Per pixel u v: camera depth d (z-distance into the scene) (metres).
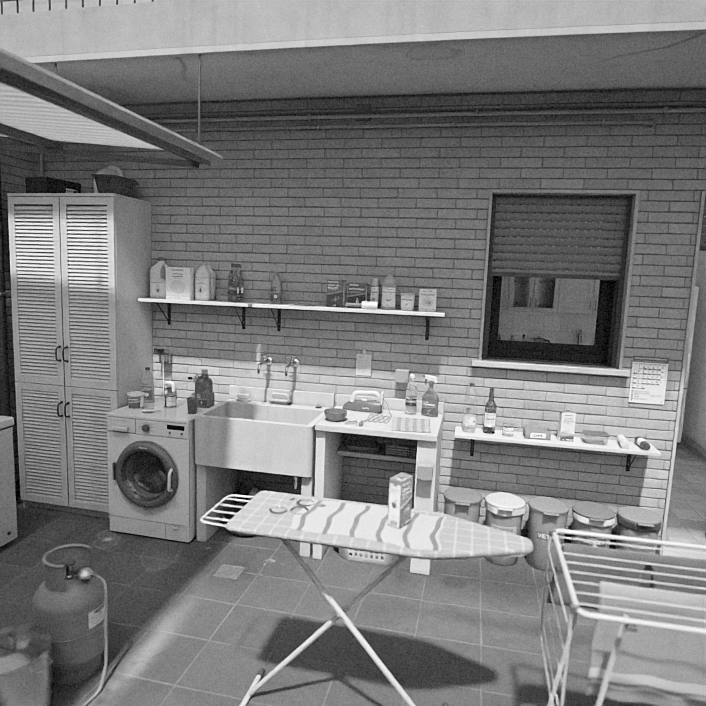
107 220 3.800
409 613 3.117
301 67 3.299
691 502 4.877
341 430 3.499
